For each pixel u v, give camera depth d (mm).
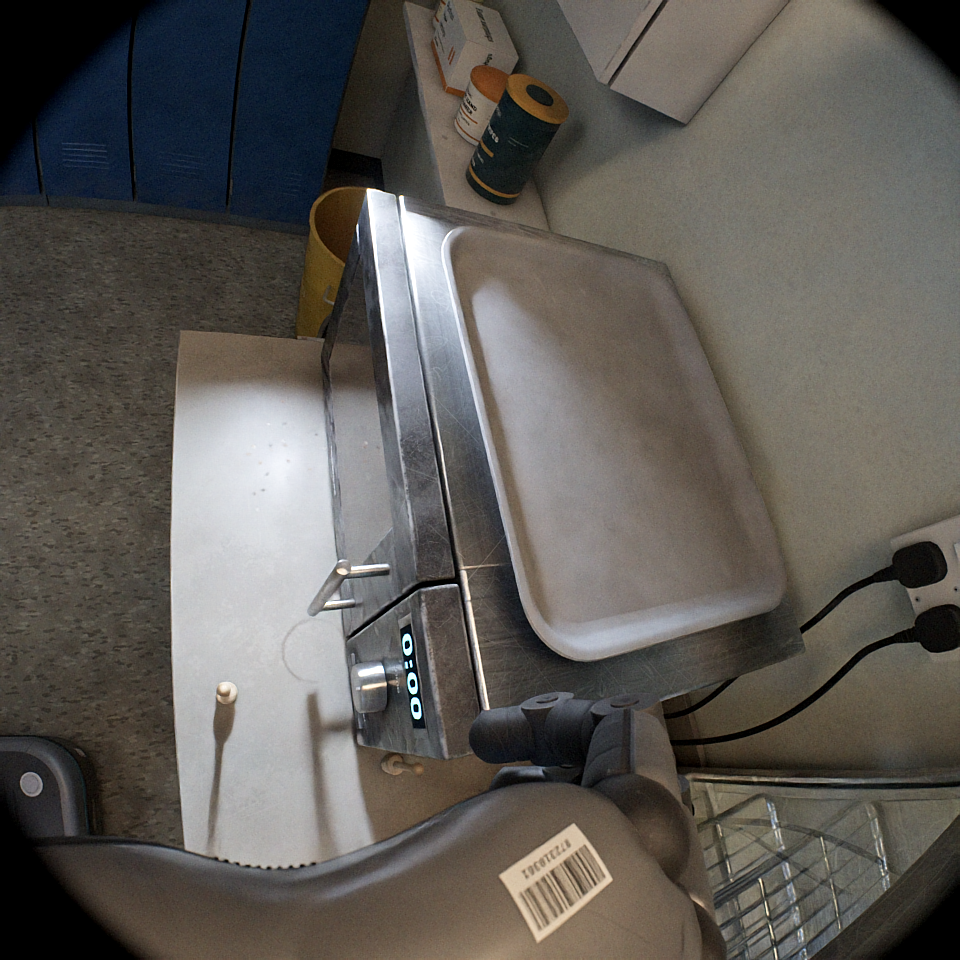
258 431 634
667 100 651
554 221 993
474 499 396
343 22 1236
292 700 539
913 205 449
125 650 1187
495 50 976
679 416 541
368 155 2094
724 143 641
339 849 501
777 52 558
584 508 436
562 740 127
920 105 425
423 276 461
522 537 397
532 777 143
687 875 85
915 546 412
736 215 633
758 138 596
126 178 1482
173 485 566
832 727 531
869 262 493
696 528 487
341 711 556
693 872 87
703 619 426
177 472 573
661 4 535
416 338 433
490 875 56
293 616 572
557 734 129
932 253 438
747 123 608
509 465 418
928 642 400
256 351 673
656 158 750
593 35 616
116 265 1533
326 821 507
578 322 526
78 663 1128
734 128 625
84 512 1255
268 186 1657
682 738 705
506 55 990
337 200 1435
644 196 776
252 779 493
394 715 408
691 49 586
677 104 659
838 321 526
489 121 865
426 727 340
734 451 537
